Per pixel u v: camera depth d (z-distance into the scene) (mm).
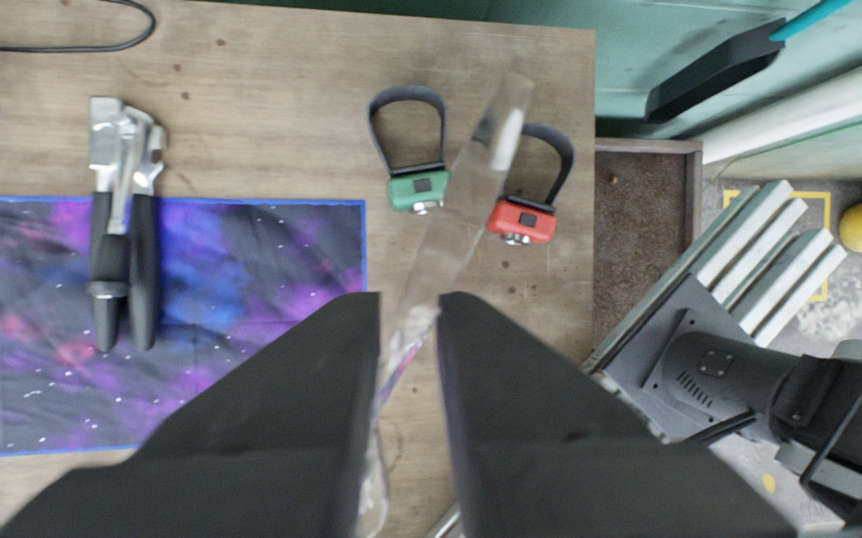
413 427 333
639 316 337
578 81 338
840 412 189
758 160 1074
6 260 287
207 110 301
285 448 52
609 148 710
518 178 335
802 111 592
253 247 309
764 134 661
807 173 1244
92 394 298
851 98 530
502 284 337
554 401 63
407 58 319
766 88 620
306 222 314
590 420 59
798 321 1368
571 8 419
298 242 313
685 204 750
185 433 54
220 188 305
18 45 283
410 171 284
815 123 590
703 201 1302
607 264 735
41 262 291
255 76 305
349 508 53
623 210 736
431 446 335
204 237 304
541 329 344
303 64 309
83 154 292
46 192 290
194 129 301
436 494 338
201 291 305
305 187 313
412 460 334
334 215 316
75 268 294
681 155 746
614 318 741
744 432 260
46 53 286
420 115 322
